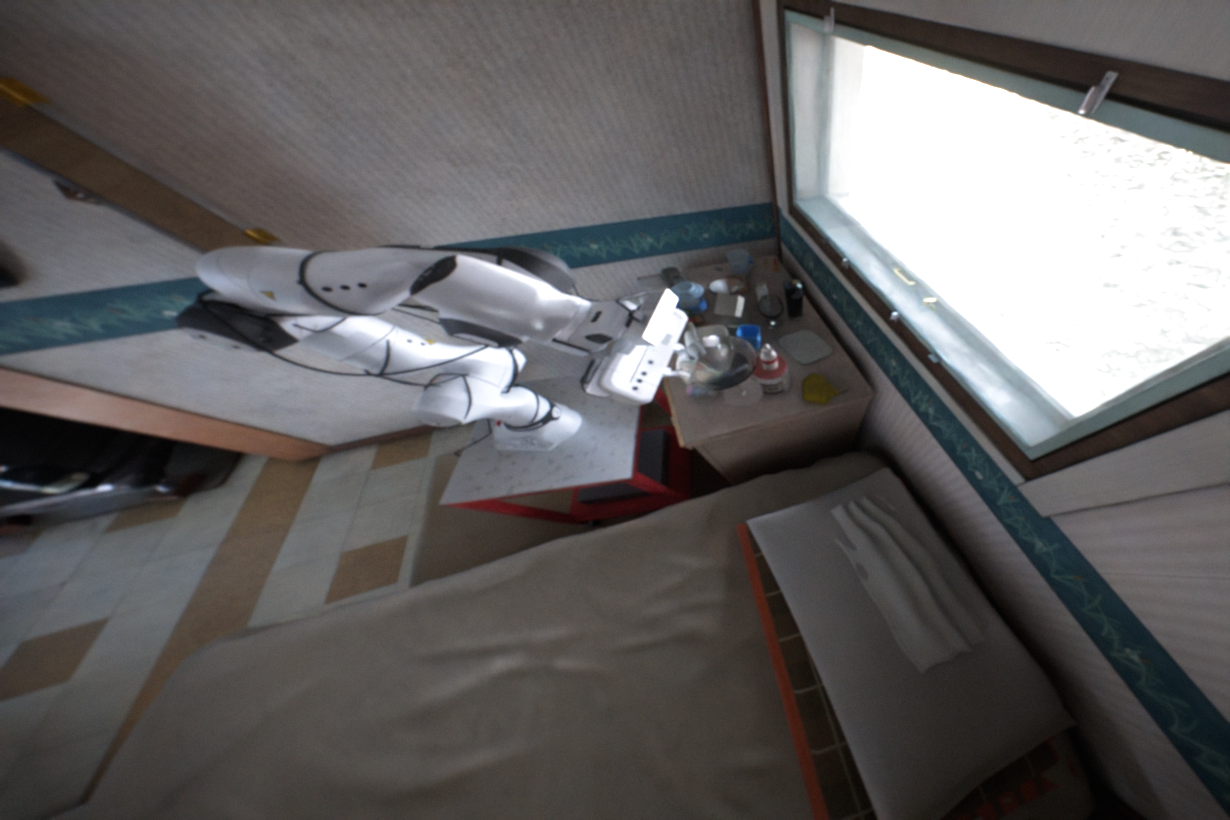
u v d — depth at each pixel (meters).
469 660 0.872
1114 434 0.447
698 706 0.827
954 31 0.436
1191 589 0.442
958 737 0.665
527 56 0.857
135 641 1.336
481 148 0.978
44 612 1.388
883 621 0.764
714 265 1.453
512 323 0.419
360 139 0.889
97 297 0.994
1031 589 0.777
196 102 0.763
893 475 1.055
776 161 1.213
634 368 0.519
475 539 1.584
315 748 0.770
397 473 1.776
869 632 0.752
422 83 0.841
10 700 1.228
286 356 1.317
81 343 1.077
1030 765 0.761
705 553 1.038
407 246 0.510
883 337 0.973
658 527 1.068
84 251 0.906
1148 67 0.294
